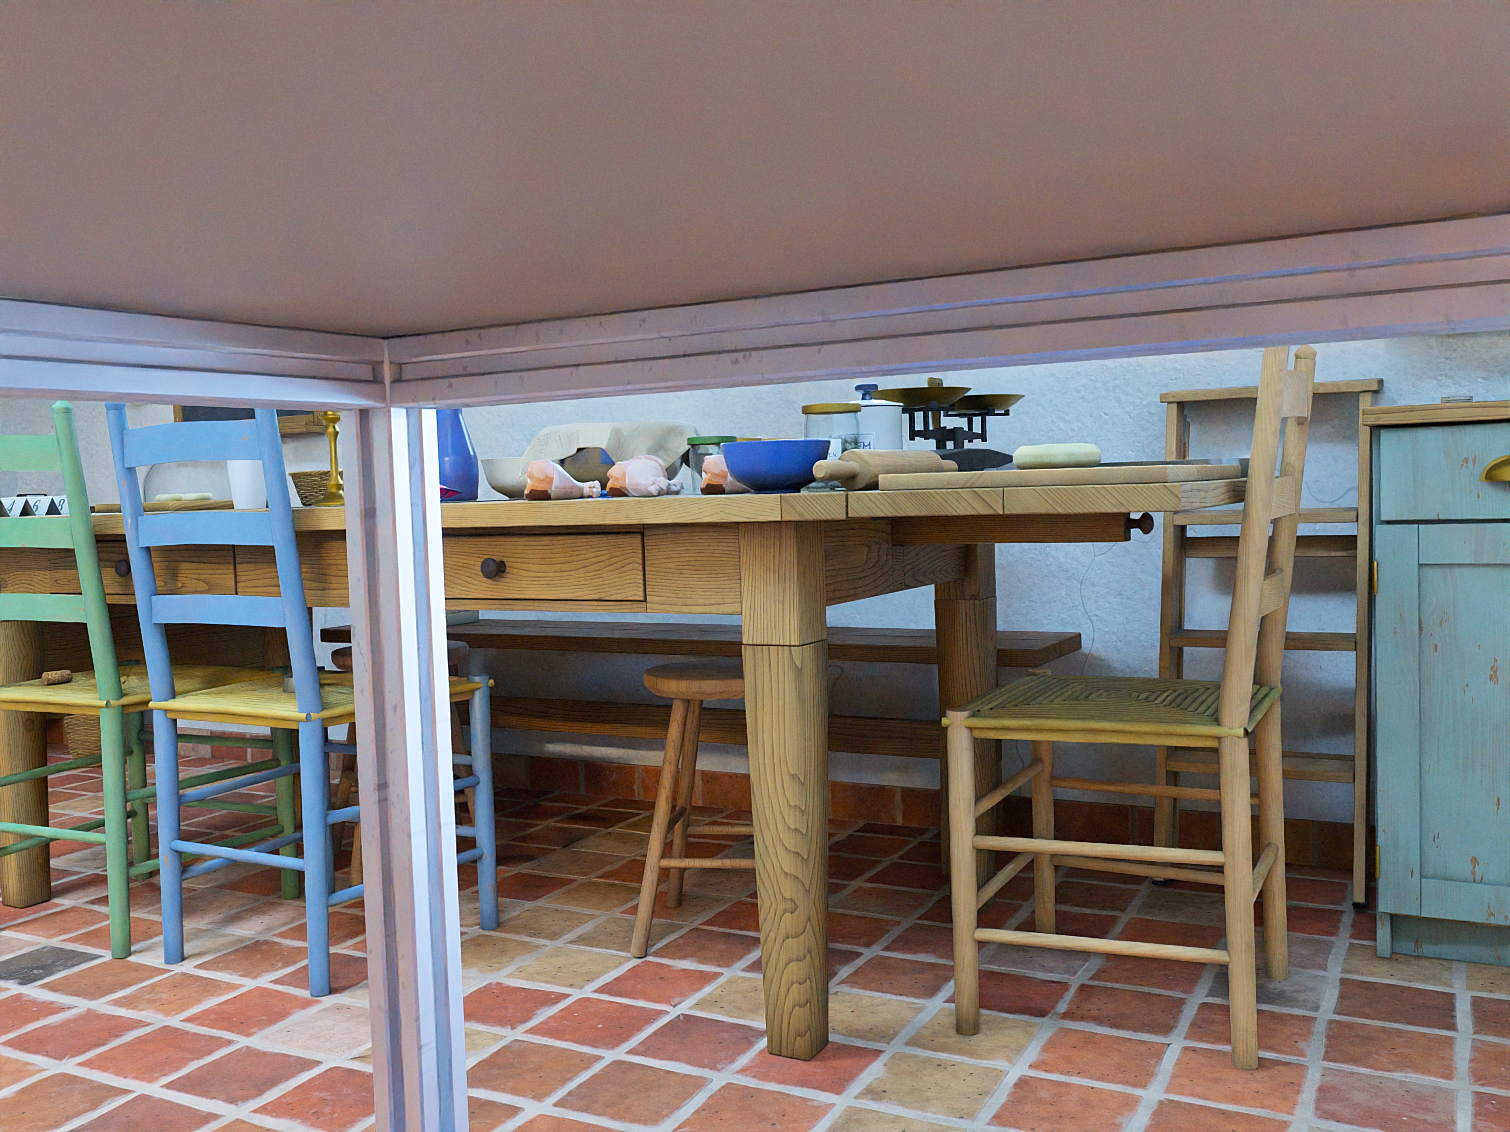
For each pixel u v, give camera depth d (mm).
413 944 681
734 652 2896
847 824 3131
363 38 234
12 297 504
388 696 678
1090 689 2061
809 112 290
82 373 526
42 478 4534
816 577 1844
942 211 401
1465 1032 1877
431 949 701
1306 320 458
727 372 570
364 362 654
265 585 2279
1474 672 2068
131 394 545
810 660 1829
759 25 234
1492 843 2071
